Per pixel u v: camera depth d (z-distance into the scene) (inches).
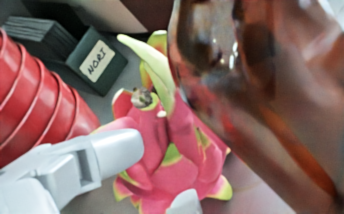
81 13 23.21
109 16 21.53
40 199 7.73
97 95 21.67
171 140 12.58
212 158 13.08
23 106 15.18
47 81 16.20
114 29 22.55
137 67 21.31
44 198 7.82
